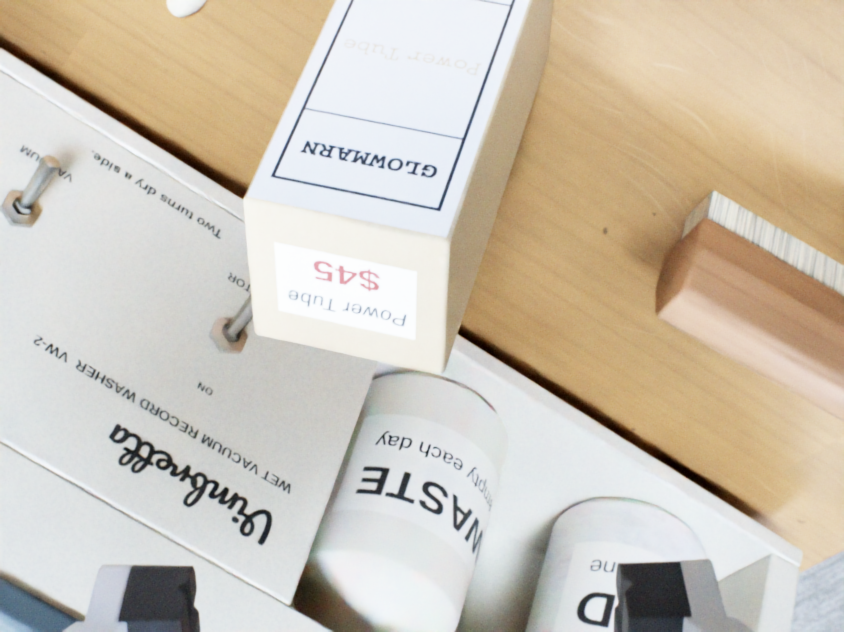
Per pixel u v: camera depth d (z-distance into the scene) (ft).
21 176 1.778
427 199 1.363
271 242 1.393
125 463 1.689
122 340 1.752
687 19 1.639
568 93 1.748
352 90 1.442
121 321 1.762
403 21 1.498
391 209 1.356
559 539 2.090
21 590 1.561
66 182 1.804
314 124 1.416
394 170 1.383
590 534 2.056
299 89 1.443
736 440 2.079
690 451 2.119
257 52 1.822
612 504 2.074
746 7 1.609
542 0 1.581
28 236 1.750
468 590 2.143
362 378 1.887
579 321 1.998
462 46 1.478
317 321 1.451
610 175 1.816
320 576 1.860
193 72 1.868
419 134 1.409
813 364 1.724
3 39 1.908
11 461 1.628
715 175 1.775
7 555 1.583
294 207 1.359
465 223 1.398
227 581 1.689
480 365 1.982
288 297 1.437
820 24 1.599
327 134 1.409
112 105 1.941
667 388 2.043
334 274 1.400
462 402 1.984
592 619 1.970
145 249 1.817
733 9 1.615
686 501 2.062
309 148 1.399
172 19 1.819
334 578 1.850
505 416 2.034
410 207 1.358
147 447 1.711
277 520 1.750
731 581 2.133
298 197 1.364
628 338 1.997
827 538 2.174
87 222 1.795
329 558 1.858
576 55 1.709
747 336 1.714
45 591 1.586
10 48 1.916
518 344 2.057
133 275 1.795
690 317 1.716
